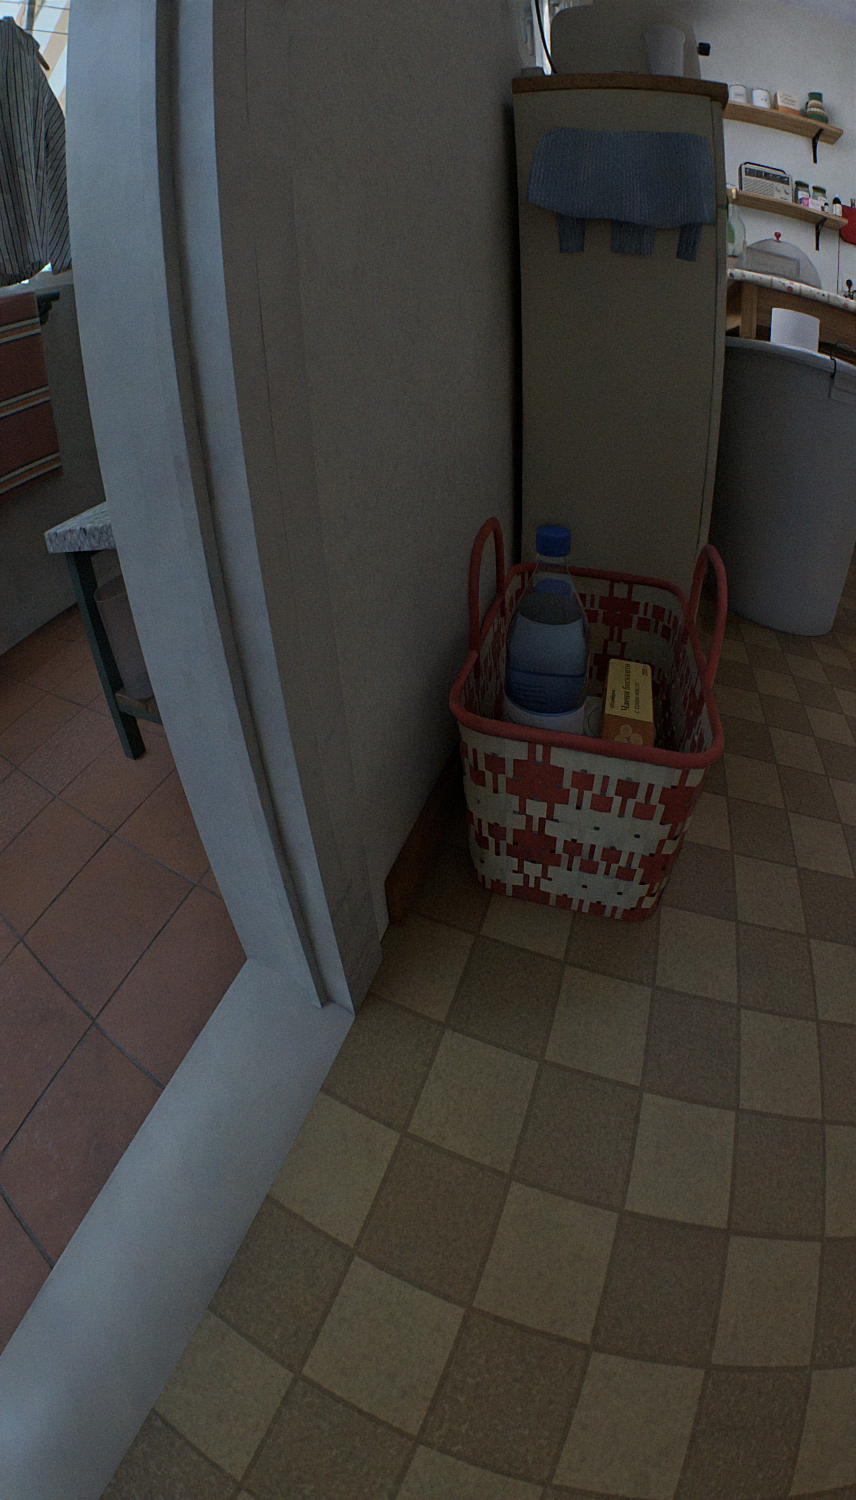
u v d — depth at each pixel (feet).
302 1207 1.101
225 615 0.934
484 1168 1.175
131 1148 1.155
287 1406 0.702
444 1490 0.554
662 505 2.258
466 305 1.632
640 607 2.343
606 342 2.010
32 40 1.585
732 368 2.945
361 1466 0.600
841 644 3.244
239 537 0.850
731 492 3.352
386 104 0.903
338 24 0.650
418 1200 1.119
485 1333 0.850
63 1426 0.485
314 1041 1.456
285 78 0.569
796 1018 1.329
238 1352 0.791
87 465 4.758
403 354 1.276
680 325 1.827
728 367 2.992
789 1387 0.546
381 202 1.009
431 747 1.974
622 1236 0.985
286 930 1.453
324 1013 1.529
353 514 1.194
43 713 3.149
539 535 1.420
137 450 0.853
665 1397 0.646
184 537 0.905
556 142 1.516
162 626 1.056
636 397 2.075
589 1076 1.339
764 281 3.104
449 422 1.660
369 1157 1.212
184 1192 1.077
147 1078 1.349
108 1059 1.379
